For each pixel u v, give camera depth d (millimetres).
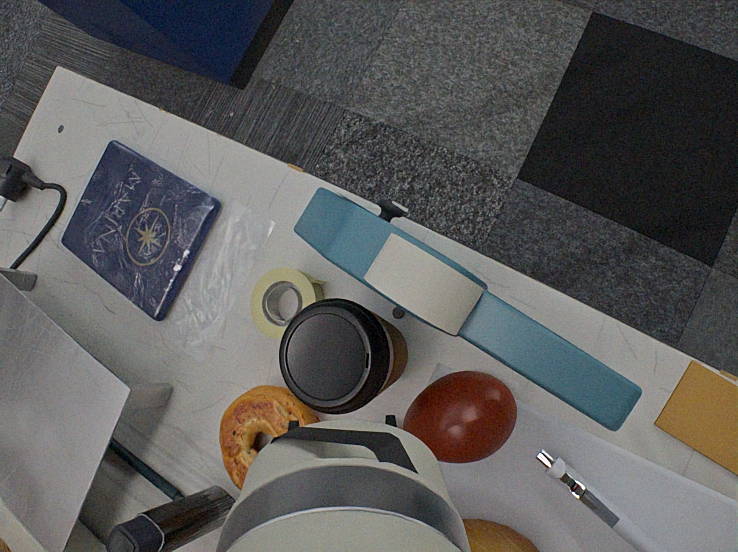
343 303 305
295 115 1503
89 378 406
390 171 1383
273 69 1555
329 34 1509
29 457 419
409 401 383
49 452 411
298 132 1491
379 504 128
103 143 525
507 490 350
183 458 439
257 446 417
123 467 459
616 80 1220
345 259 301
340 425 192
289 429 220
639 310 1134
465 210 1303
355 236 301
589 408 263
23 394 430
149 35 1293
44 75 1938
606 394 261
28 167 546
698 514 306
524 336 271
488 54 1340
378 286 250
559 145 1248
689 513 308
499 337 274
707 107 1138
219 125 1588
